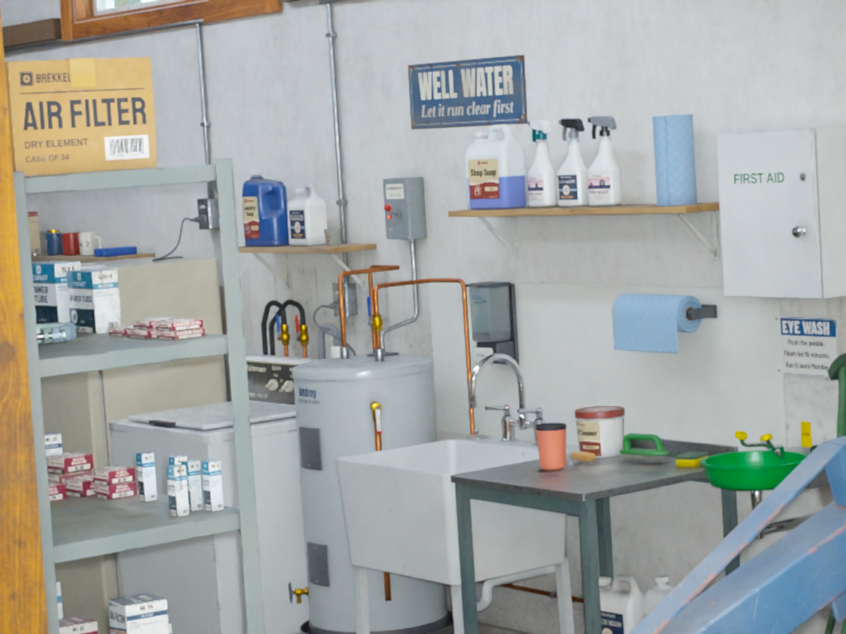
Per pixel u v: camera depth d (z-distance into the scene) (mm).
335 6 7740
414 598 7174
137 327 4010
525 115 6961
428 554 6506
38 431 3664
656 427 6615
